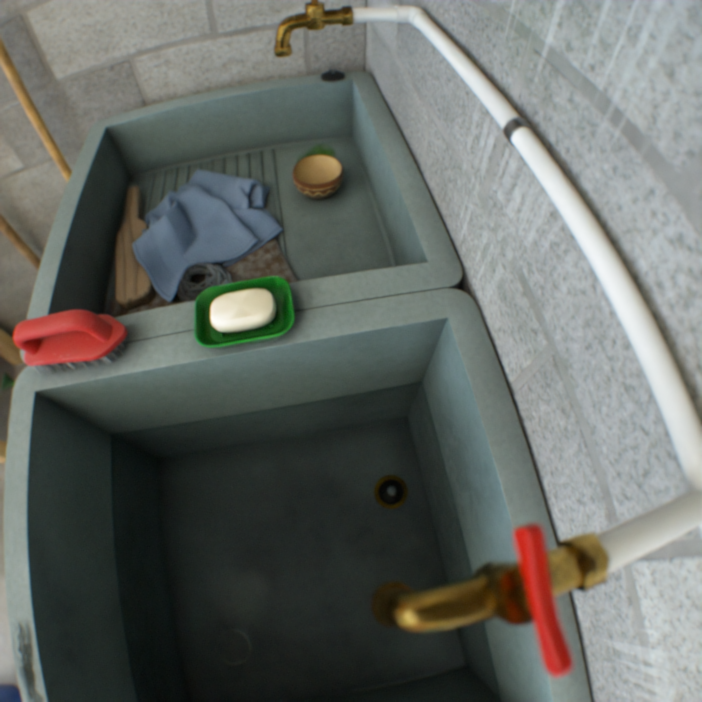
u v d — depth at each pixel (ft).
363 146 2.681
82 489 1.687
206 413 2.088
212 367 1.633
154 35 2.127
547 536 1.267
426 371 2.158
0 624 3.140
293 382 1.940
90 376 1.509
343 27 2.426
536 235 1.155
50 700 0.926
